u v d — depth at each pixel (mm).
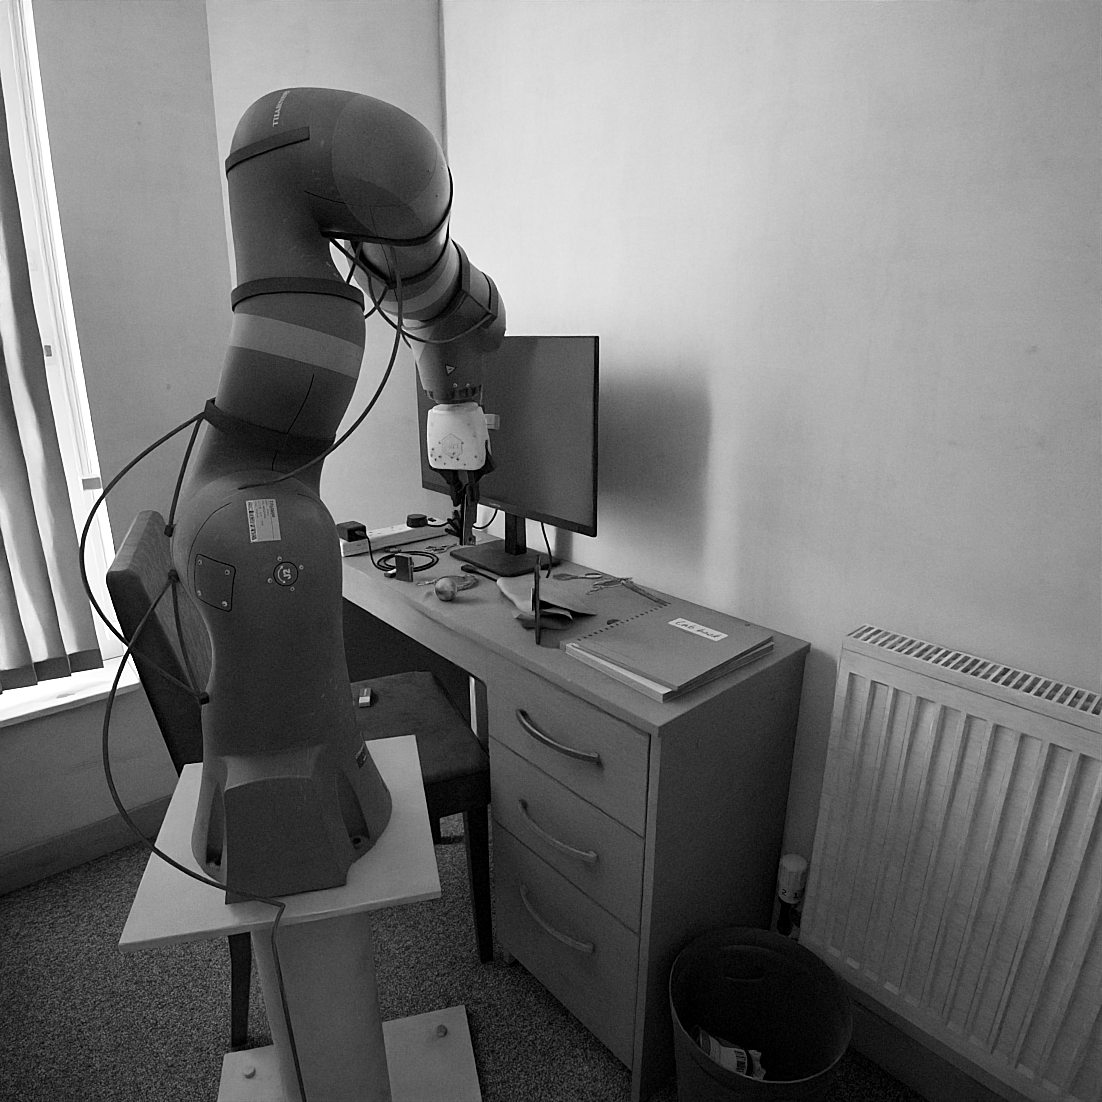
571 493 1319
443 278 898
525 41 1377
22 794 1568
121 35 1380
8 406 1446
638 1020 1076
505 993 1353
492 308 1018
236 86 1521
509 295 1568
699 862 1063
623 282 1314
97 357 1491
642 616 1194
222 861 758
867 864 1053
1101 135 743
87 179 1404
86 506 1683
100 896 1574
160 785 1782
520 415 1387
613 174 1280
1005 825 885
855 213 970
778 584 1188
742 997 1118
